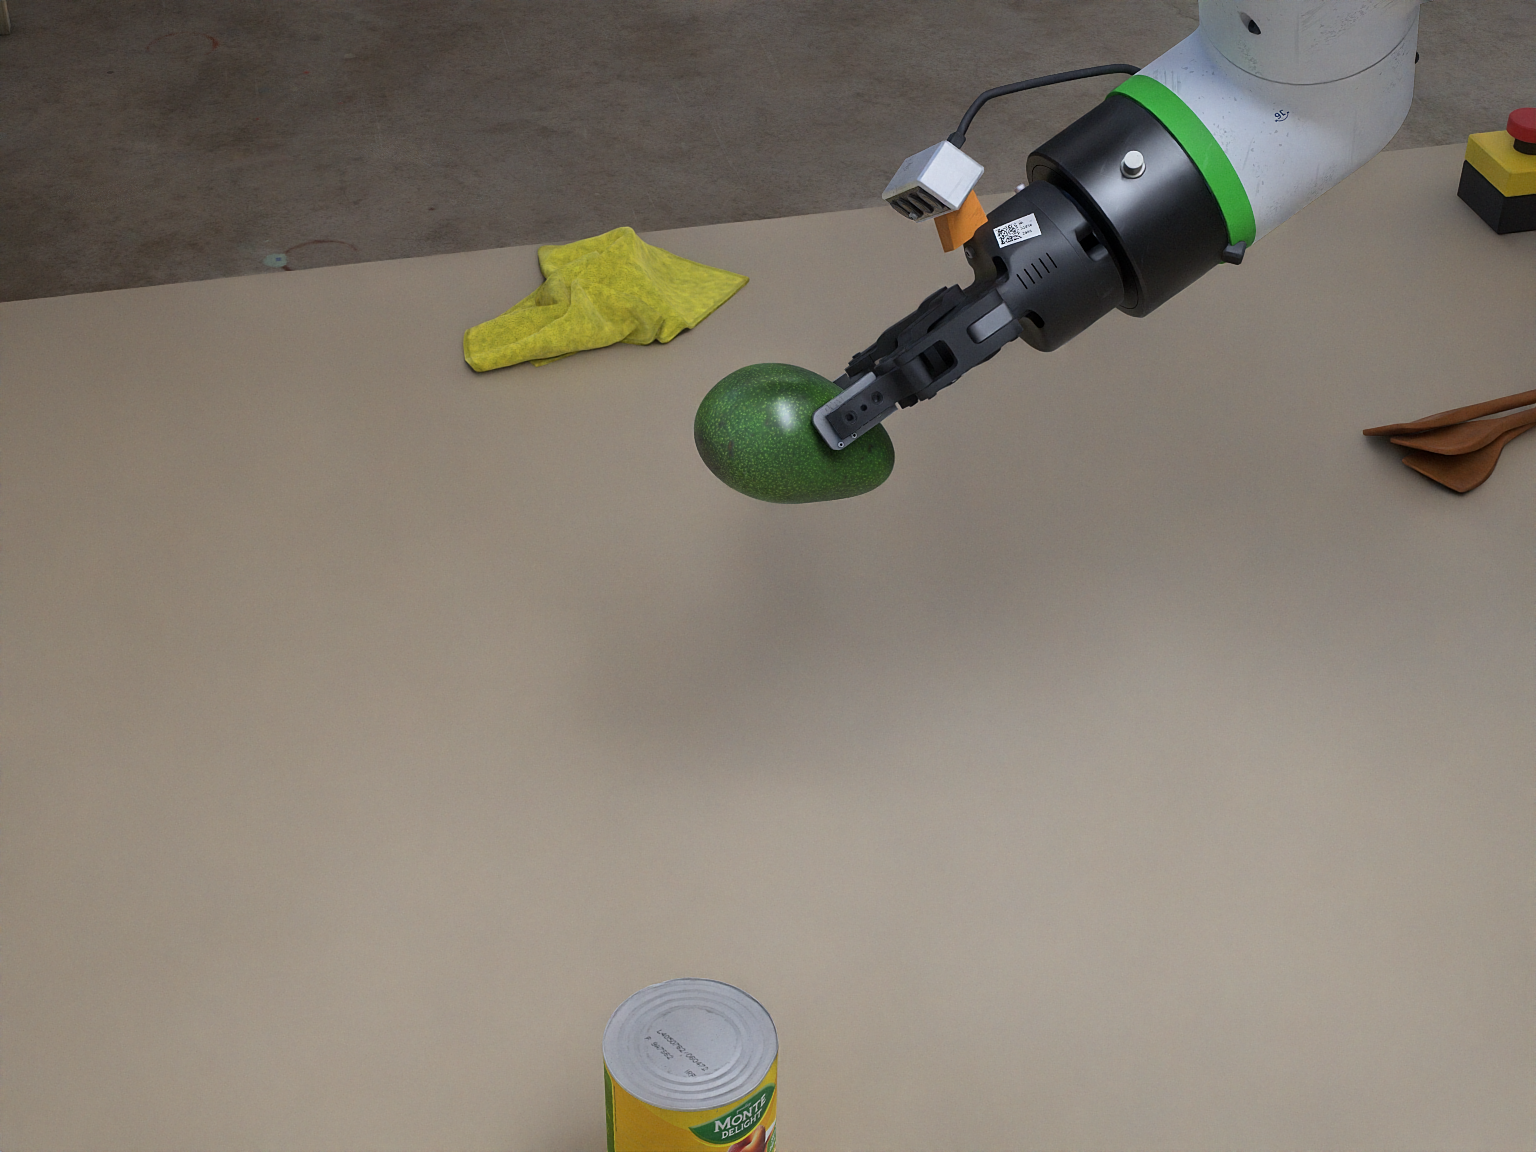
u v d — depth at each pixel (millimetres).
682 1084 1015
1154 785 1326
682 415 1627
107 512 1528
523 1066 1156
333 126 3644
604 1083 1046
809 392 1162
